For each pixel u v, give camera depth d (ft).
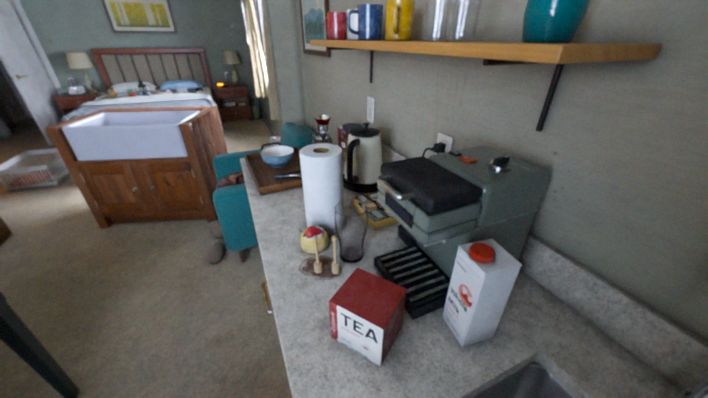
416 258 2.375
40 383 4.305
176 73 16.271
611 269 1.778
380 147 3.407
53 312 5.418
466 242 1.829
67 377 4.022
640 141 1.529
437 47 1.719
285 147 4.292
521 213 1.853
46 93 14.041
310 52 6.345
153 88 15.144
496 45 1.356
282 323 1.888
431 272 2.128
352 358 1.683
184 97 13.326
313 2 5.603
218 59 17.134
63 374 3.959
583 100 1.735
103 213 7.619
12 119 17.316
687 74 1.327
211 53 16.857
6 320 3.268
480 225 1.728
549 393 1.736
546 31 1.374
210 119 8.036
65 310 5.459
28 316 5.339
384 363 1.658
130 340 4.922
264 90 13.006
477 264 1.493
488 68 2.304
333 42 3.203
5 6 12.492
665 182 1.470
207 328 5.130
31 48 13.618
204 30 16.236
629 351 1.726
